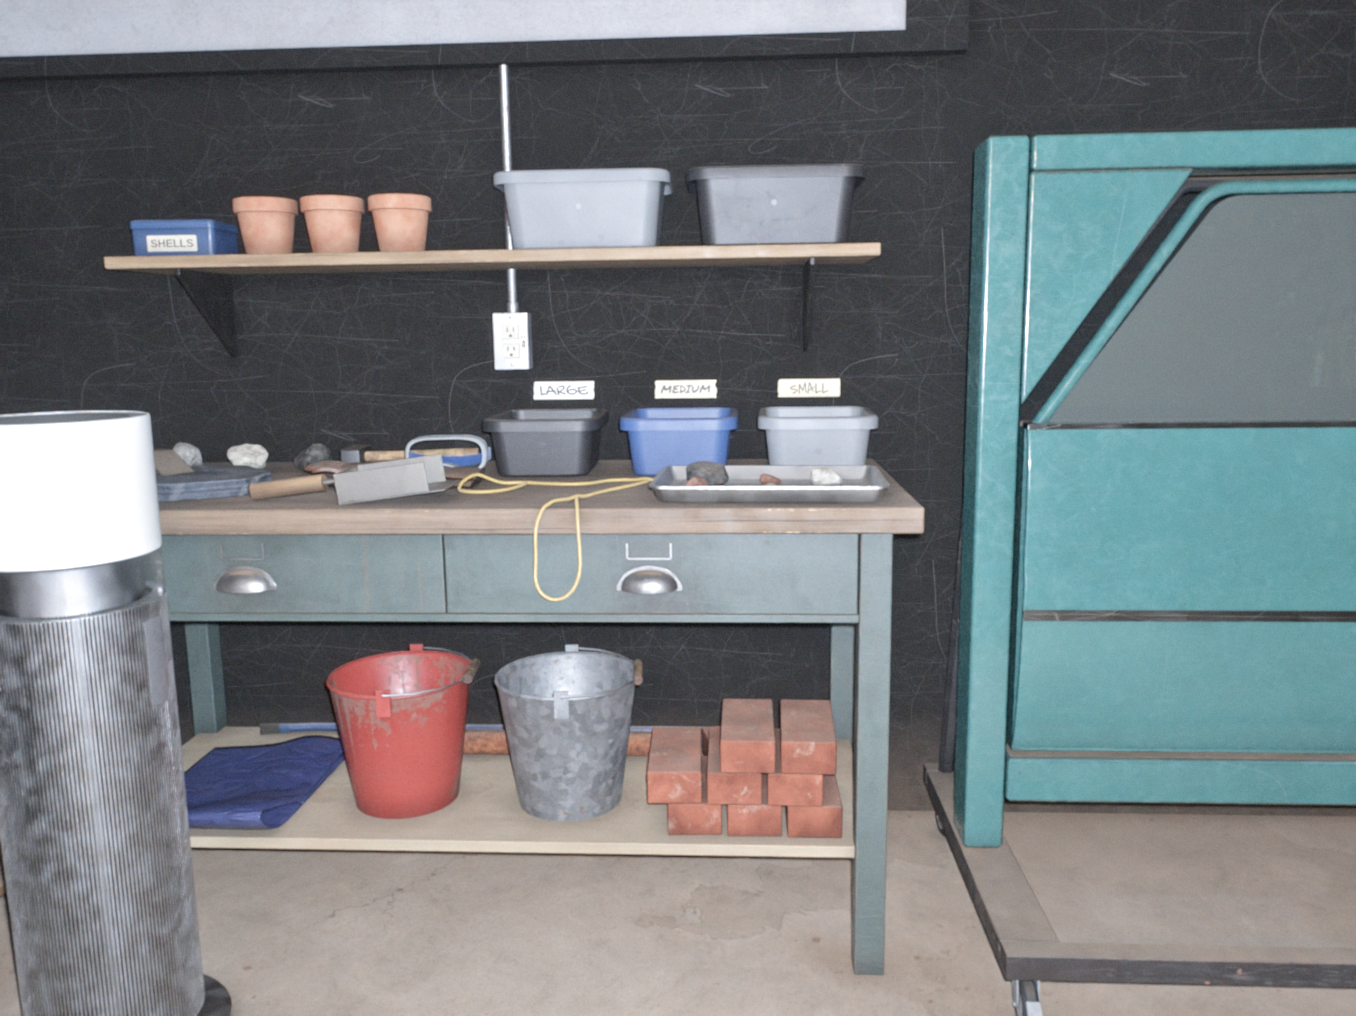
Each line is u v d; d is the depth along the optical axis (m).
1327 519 1.705
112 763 1.428
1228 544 1.721
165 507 1.658
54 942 1.436
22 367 2.274
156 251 2.023
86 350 2.259
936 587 2.239
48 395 2.281
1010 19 2.045
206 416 2.268
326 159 2.164
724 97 2.099
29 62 2.126
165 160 2.183
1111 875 2.041
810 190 1.891
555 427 1.902
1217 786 1.812
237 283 2.217
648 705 2.319
